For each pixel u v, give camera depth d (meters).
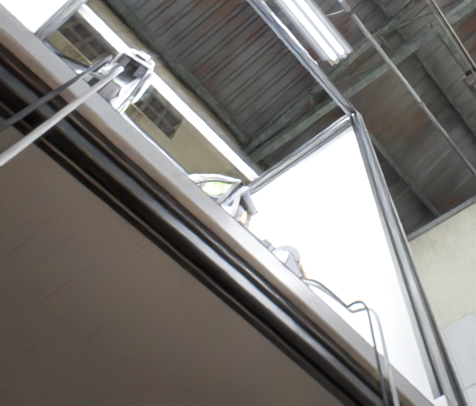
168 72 3.878
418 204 4.885
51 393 0.453
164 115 3.404
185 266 0.354
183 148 3.260
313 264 1.032
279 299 0.395
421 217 4.923
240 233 0.399
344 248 1.002
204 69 4.033
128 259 0.391
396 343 0.721
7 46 0.319
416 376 0.657
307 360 0.398
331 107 3.545
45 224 0.377
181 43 3.945
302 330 0.394
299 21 2.267
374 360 0.452
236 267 0.380
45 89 0.323
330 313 0.439
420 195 4.688
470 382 1.631
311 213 1.220
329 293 0.503
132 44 3.646
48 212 0.372
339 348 0.426
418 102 2.578
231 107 4.151
